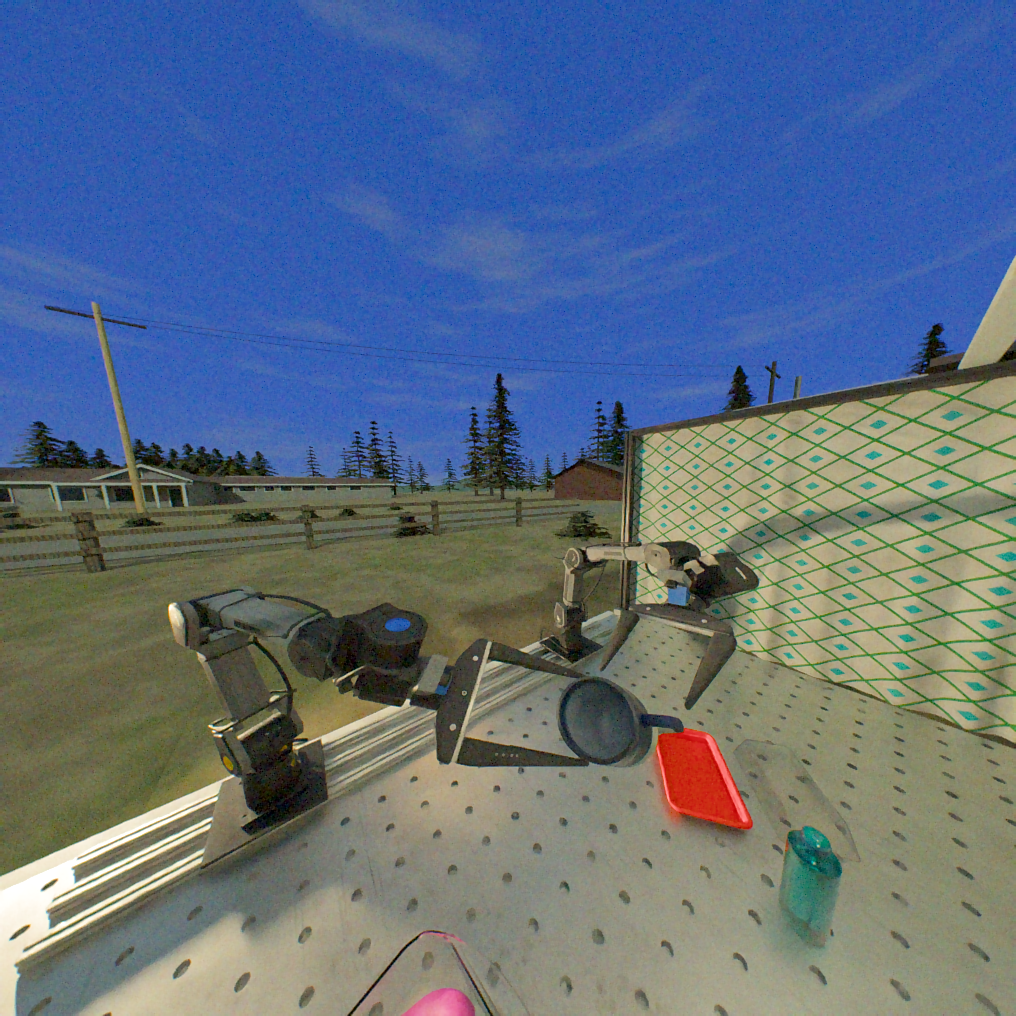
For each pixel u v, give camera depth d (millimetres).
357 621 278
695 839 406
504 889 358
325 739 581
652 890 355
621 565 1122
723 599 905
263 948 314
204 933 325
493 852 395
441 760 253
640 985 288
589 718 345
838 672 721
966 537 566
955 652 592
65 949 319
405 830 422
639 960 303
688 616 406
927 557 597
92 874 377
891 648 648
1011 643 542
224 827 411
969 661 574
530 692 704
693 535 951
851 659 705
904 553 621
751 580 399
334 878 370
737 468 834
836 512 690
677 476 969
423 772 508
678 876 368
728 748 547
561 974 295
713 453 874
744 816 422
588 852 396
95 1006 280
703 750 542
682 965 300
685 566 459
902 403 602
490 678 758
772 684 721
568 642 850
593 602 2638
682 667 793
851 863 378
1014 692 548
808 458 722
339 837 414
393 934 323
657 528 1040
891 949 308
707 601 432
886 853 388
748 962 301
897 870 371
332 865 383
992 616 546
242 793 454
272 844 407
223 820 420
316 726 1286
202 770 1089
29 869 385
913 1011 272
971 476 553
